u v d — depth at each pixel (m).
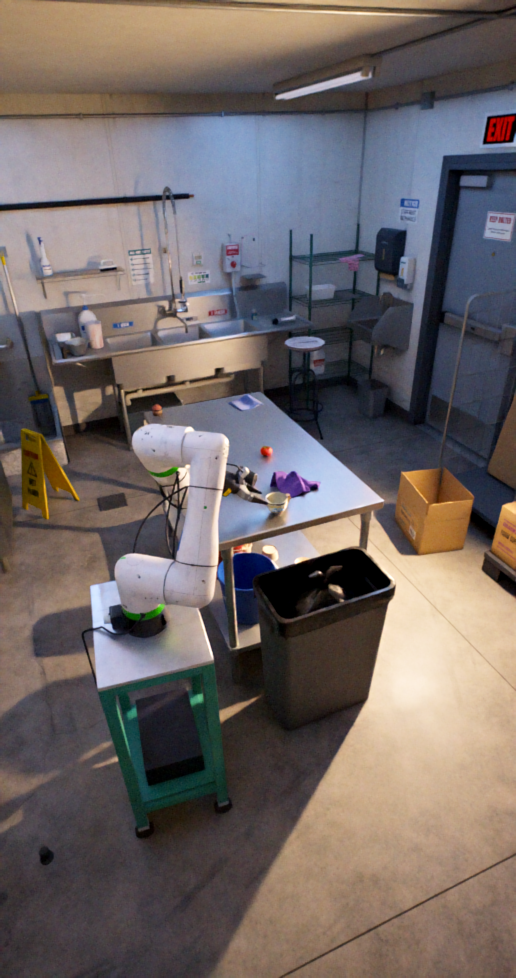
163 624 1.712
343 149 4.677
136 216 4.360
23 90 3.579
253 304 5.016
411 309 4.582
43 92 3.704
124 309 4.626
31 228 4.142
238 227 4.686
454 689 2.505
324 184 4.766
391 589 2.070
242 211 4.632
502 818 2.012
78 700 2.537
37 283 4.139
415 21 2.171
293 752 2.272
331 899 1.814
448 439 4.671
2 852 1.981
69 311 4.483
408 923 1.750
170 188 4.347
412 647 2.731
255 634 2.514
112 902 1.832
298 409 4.926
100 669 1.574
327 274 5.196
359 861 1.908
